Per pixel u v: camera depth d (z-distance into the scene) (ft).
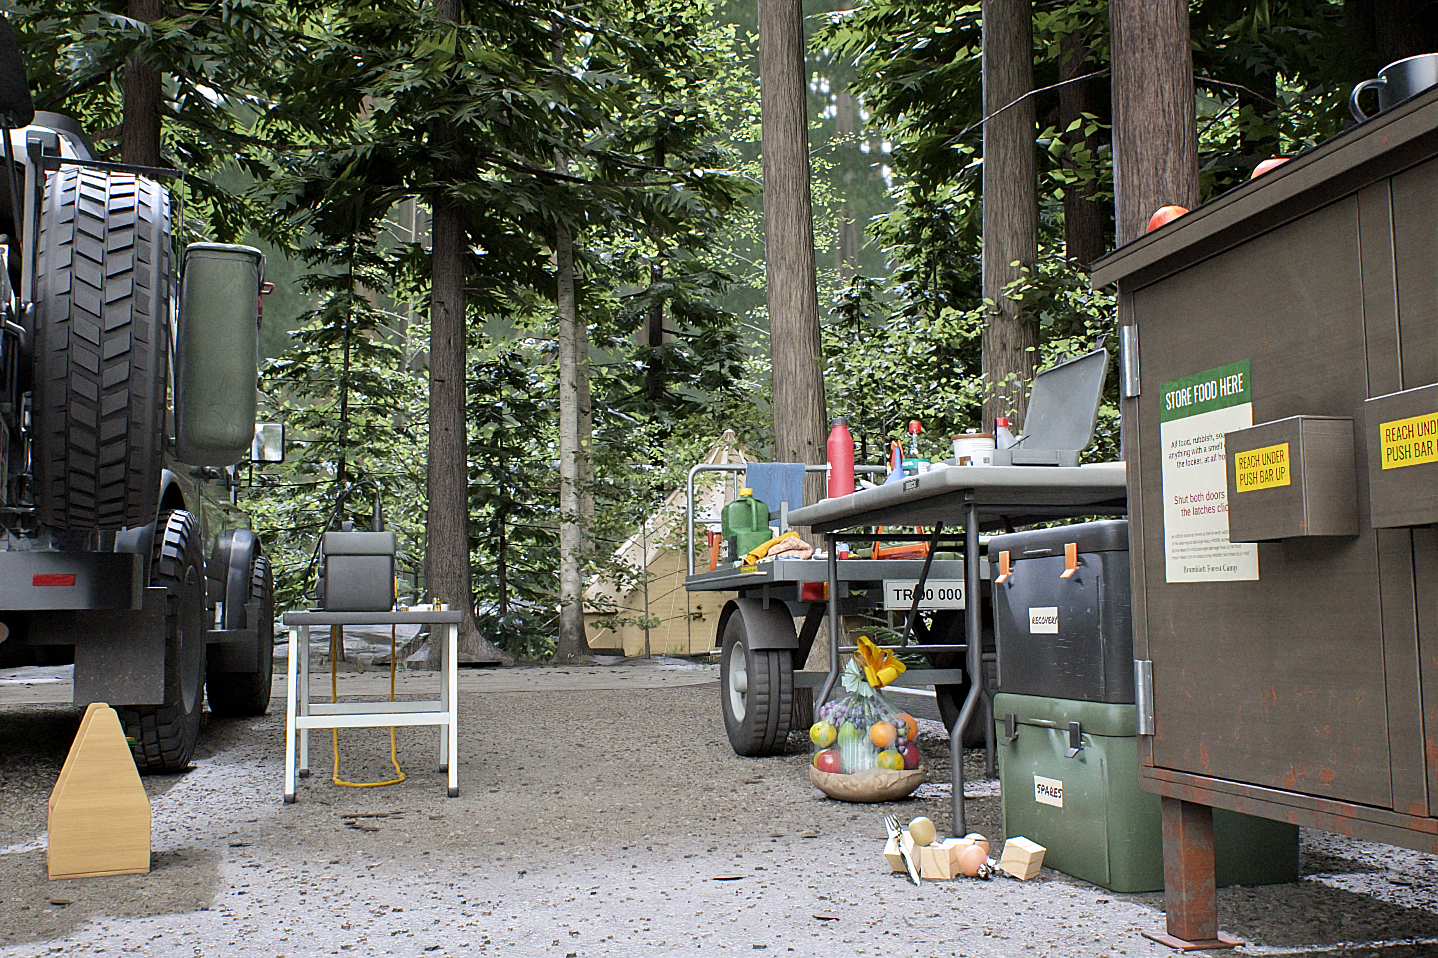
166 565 13.709
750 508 16.893
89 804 8.476
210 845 9.626
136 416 9.629
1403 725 4.847
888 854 8.201
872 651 11.524
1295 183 5.266
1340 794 5.168
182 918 7.206
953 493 9.827
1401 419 4.555
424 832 10.095
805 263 36.131
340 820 10.783
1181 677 6.208
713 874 8.254
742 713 15.722
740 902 7.409
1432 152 4.737
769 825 10.208
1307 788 5.353
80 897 7.813
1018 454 10.486
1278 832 7.743
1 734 20.179
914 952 6.253
